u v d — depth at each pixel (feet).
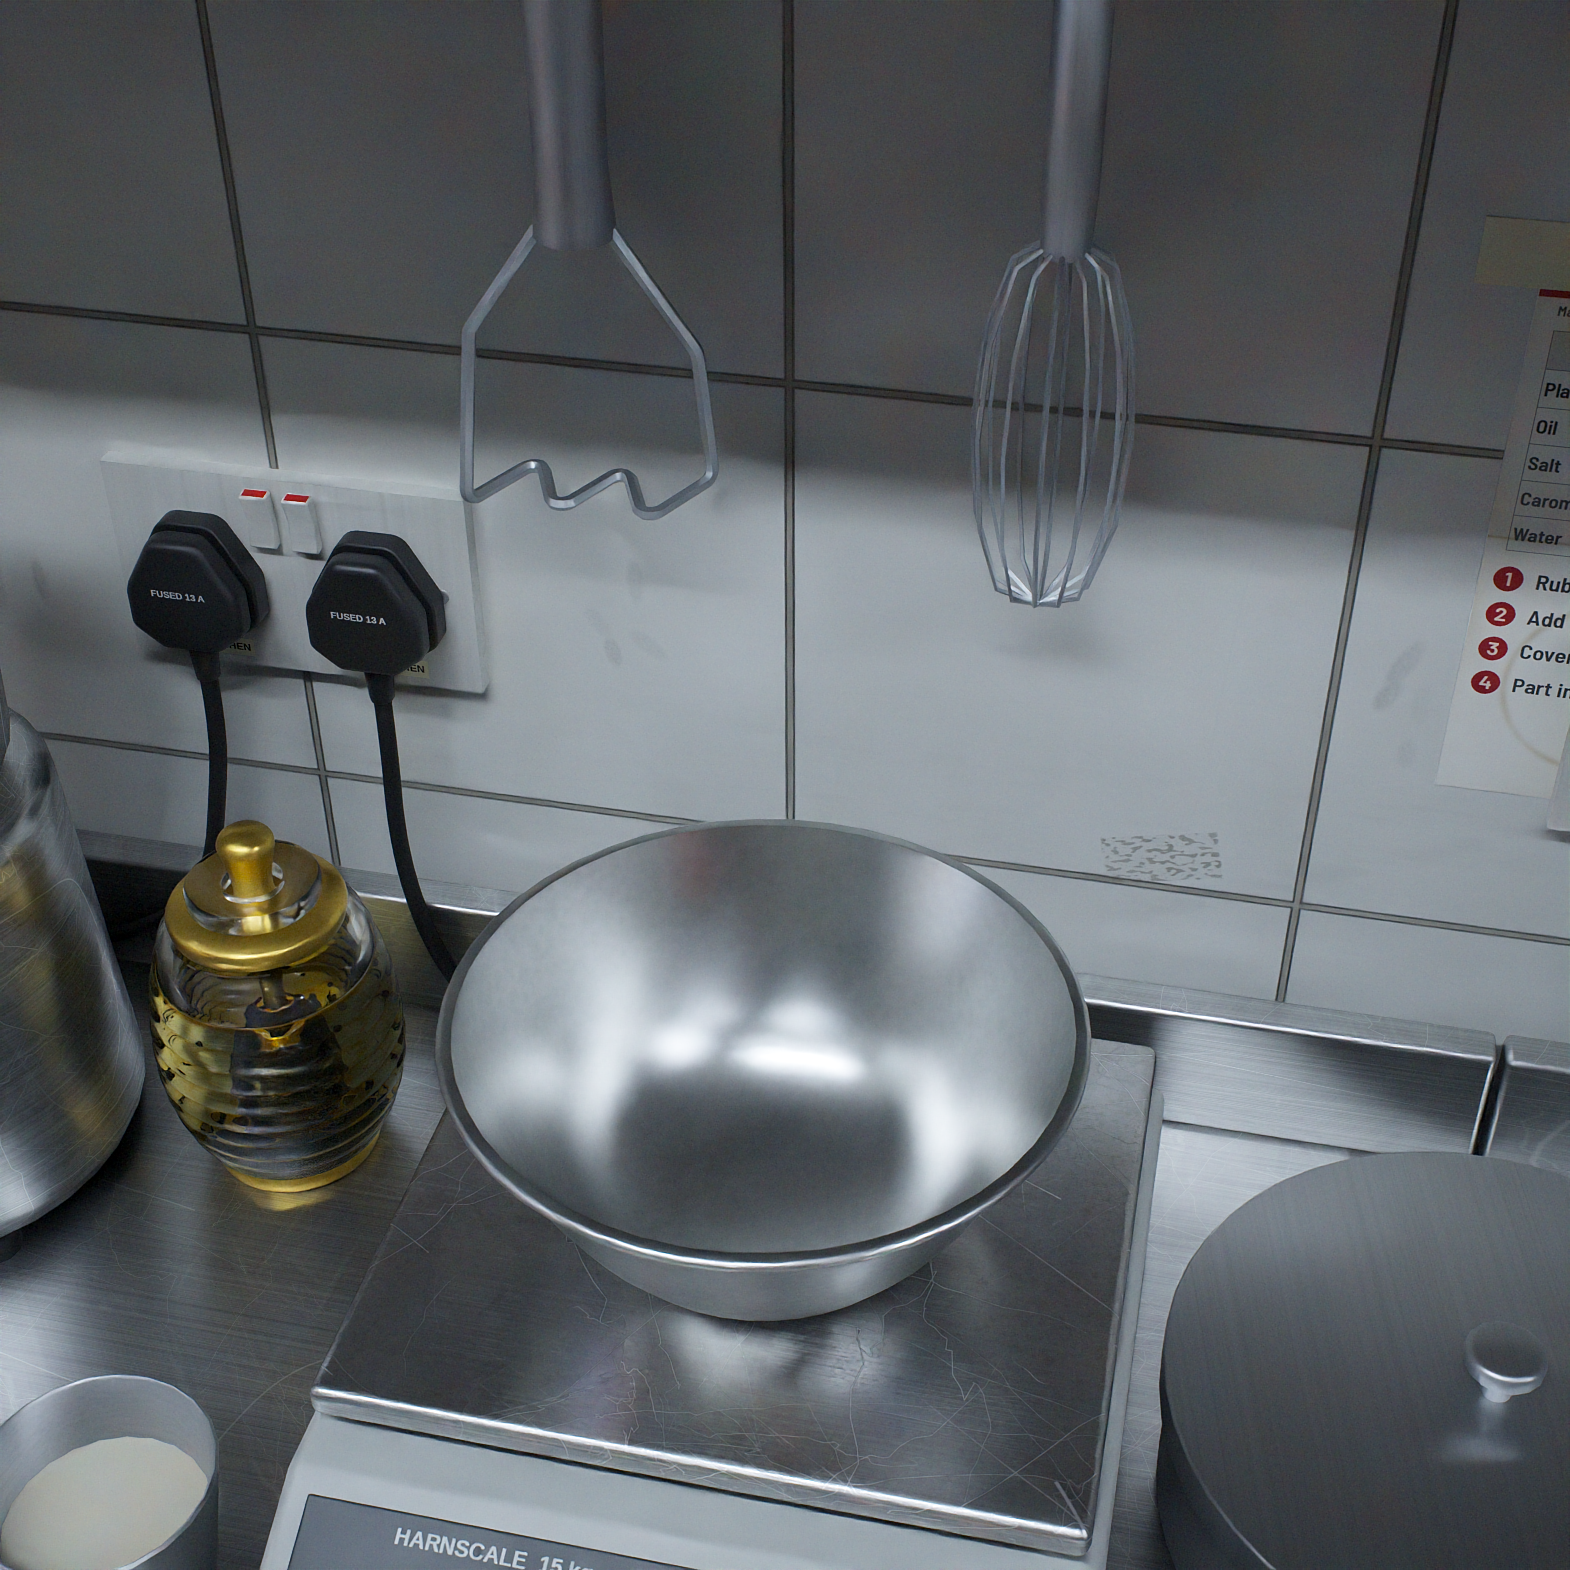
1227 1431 2.324
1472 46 2.186
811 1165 2.482
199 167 2.568
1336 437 2.458
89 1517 2.417
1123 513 2.570
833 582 2.712
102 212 2.631
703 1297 2.148
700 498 2.683
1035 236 2.398
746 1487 2.176
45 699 3.108
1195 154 2.308
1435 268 2.323
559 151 2.315
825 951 2.556
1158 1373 2.665
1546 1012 2.858
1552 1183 2.600
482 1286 2.351
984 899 2.444
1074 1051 2.236
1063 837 2.862
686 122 2.408
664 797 2.968
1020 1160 2.116
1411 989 2.884
